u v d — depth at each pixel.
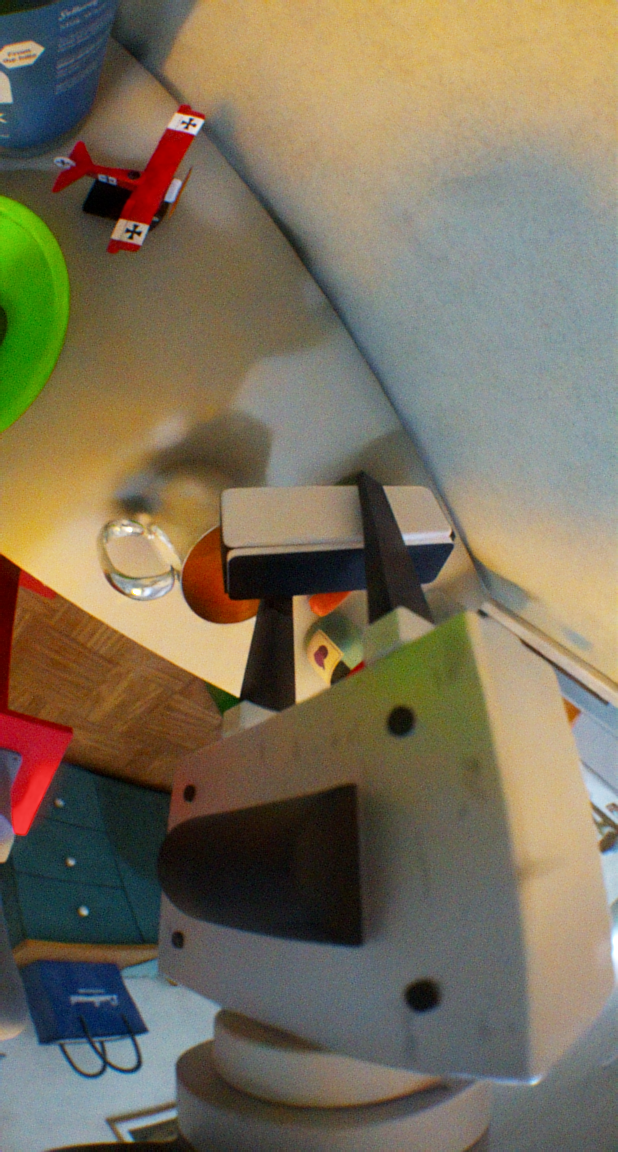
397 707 0.076
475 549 0.608
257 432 0.354
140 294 0.254
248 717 0.138
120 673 1.409
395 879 0.057
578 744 1.329
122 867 1.115
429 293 0.257
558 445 0.282
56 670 1.263
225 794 0.109
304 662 0.511
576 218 0.128
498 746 0.058
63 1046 0.444
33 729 0.333
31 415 0.251
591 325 0.175
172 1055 0.683
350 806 0.071
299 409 0.364
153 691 1.520
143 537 0.341
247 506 0.160
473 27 0.065
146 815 1.477
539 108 0.089
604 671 0.528
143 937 0.891
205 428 0.329
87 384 0.265
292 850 0.060
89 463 0.291
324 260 0.306
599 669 0.540
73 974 0.649
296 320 0.324
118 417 0.288
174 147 0.160
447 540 0.171
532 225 0.151
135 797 1.519
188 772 0.132
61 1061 0.419
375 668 0.089
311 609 0.455
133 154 0.193
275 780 0.095
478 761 0.059
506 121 0.105
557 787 0.062
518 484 0.374
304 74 0.134
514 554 0.506
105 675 1.378
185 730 1.693
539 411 0.271
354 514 0.167
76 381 0.259
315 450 0.392
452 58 0.087
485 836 0.051
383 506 0.157
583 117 0.079
